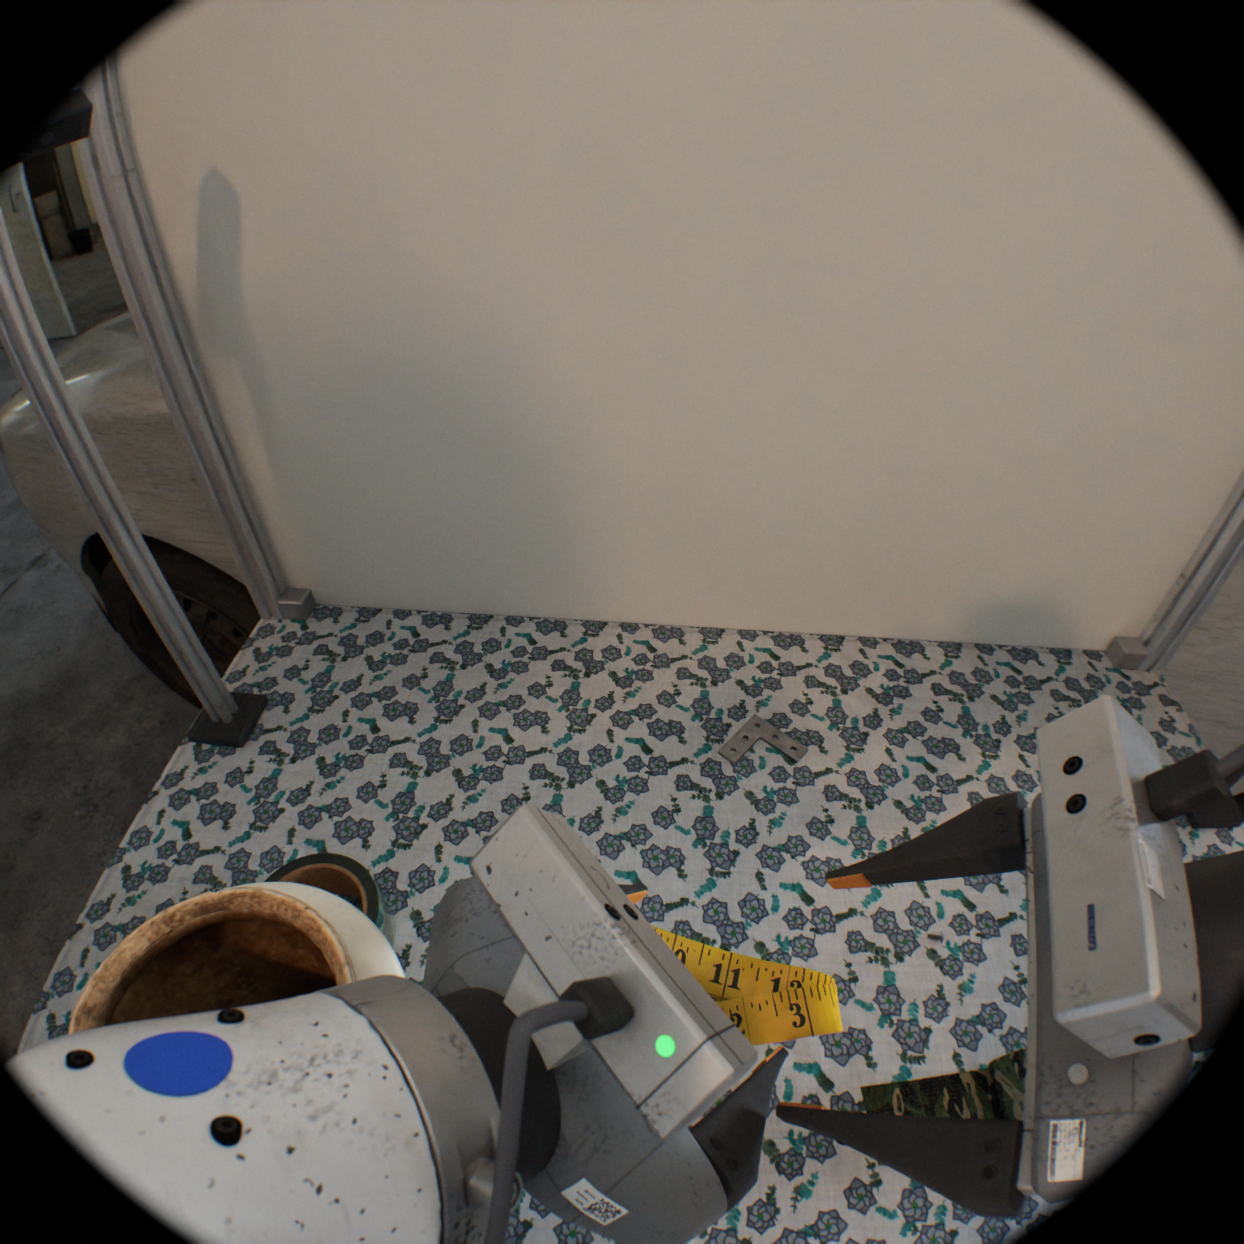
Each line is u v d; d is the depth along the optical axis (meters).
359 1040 0.134
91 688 1.821
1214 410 0.491
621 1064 0.148
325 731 0.620
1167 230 0.405
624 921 0.169
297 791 0.571
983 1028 0.420
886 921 0.482
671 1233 0.158
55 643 1.963
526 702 0.646
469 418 0.577
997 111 0.378
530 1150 0.154
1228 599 0.732
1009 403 0.517
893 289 0.469
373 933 0.253
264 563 0.690
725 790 0.571
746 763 0.592
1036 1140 0.141
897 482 0.580
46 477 1.233
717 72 0.386
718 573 0.670
